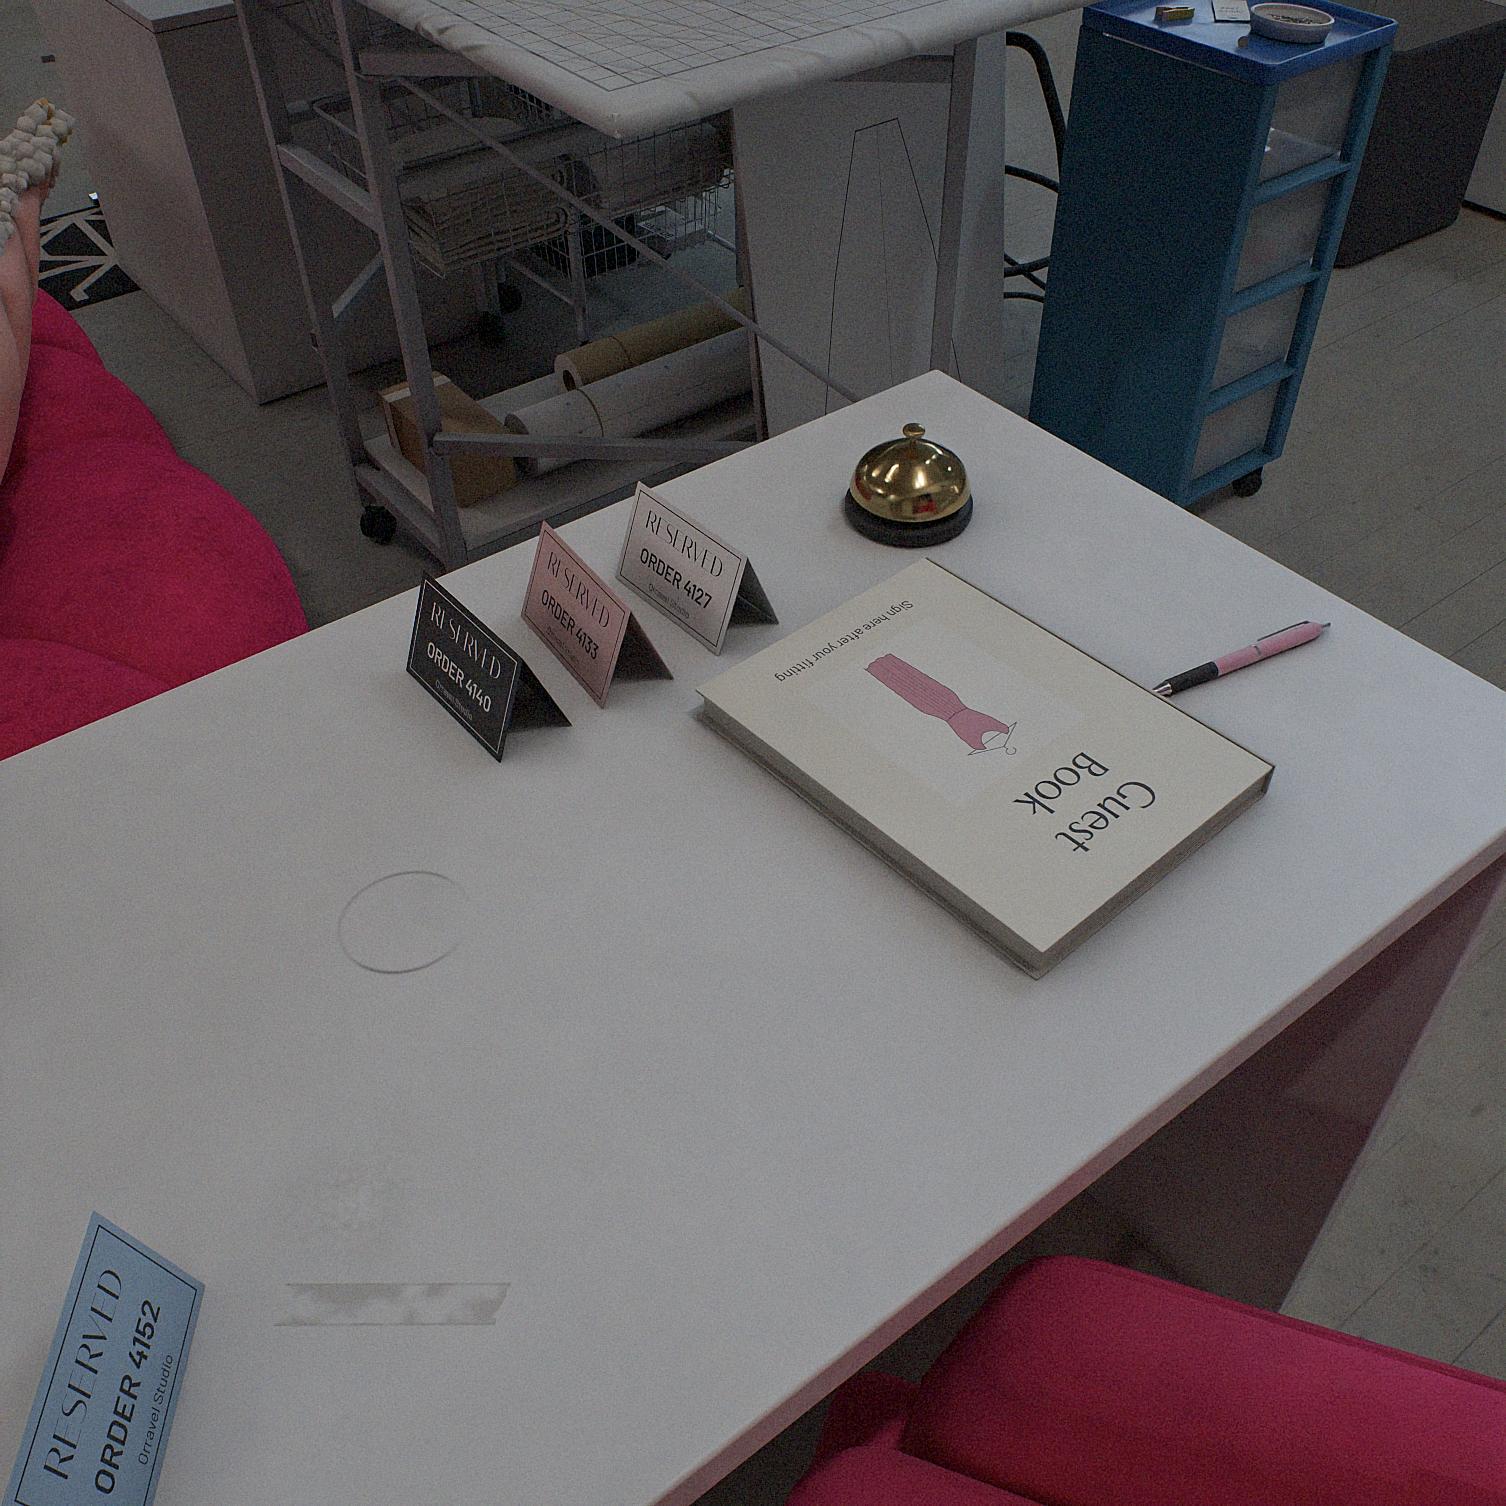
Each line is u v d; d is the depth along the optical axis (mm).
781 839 757
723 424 2179
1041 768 762
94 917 725
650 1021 674
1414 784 781
